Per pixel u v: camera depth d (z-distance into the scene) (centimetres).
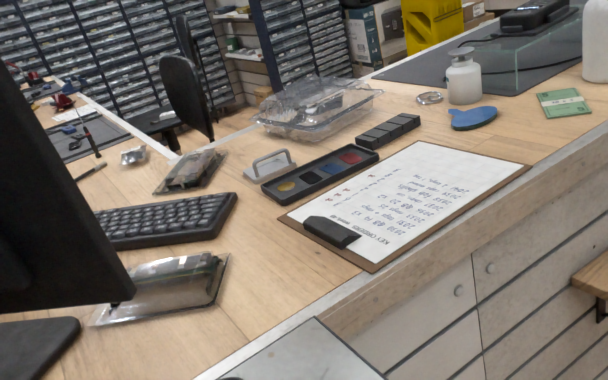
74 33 350.6
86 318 67.2
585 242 90.9
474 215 66.5
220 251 73.9
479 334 81.4
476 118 91.5
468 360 81.8
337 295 58.7
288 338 48.5
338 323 58.7
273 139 110.7
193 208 83.9
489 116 90.8
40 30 340.2
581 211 87.3
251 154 105.9
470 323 79.2
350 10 352.1
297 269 65.2
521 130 84.9
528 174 72.1
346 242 66.0
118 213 89.9
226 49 425.1
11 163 42.8
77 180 116.3
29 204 45.1
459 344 79.2
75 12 347.5
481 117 91.3
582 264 92.6
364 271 61.4
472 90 99.5
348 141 99.2
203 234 77.1
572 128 81.1
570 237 89.9
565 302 93.2
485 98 101.5
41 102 221.4
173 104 177.5
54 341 62.0
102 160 127.1
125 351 59.2
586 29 91.9
